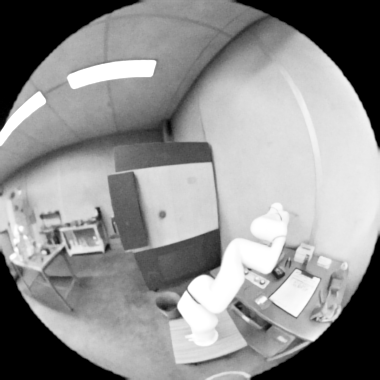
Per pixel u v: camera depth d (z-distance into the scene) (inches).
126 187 37.29
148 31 13.50
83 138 88.09
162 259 49.40
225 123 45.32
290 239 26.59
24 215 45.94
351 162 7.07
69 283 37.40
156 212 47.90
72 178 90.45
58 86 16.57
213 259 60.83
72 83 22.11
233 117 40.35
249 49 17.84
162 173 48.30
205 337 8.85
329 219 14.68
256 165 36.67
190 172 53.17
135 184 41.59
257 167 36.45
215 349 7.40
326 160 14.47
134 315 31.62
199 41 23.07
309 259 16.67
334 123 8.81
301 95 14.17
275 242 11.44
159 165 47.65
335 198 13.07
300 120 18.15
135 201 38.67
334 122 8.69
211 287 11.70
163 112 90.52
